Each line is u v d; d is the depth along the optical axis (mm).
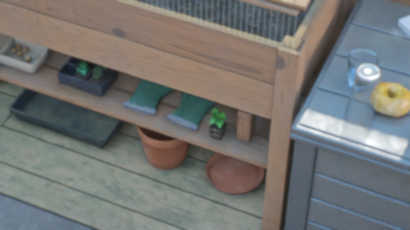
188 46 2291
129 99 2720
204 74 2337
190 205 2772
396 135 2141
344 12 2579
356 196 2271
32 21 2501
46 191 2811
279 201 2551
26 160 2909
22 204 2773
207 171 2853
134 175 2862
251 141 2611
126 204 2773
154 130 2664
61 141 2973
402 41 2401
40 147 2952
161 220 2730
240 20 2296
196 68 2335
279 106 2281
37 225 2712
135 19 2309
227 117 2684
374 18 2475
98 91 2729
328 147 2160
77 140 2976
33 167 2886
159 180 2849
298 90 2250
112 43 2415
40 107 3070
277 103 2276
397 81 2283
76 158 2916
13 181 2842
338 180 2265
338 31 2637
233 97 2349
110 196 2797
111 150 2943
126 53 2418
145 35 2334
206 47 2264
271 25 2282
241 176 2855
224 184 2830
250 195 2803
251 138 2620
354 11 2507
